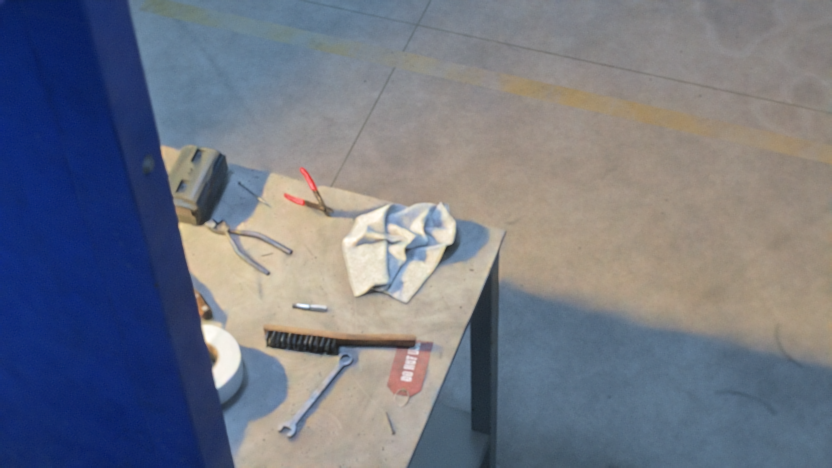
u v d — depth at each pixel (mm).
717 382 3795
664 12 4735
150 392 2021
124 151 1647
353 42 4683
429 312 2852
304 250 2963
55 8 1501
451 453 3419
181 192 2993
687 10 4739
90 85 1573
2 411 2242
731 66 4563
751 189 4227
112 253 1798
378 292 2888
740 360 3838
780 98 4465
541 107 4469
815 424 3704
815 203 4185
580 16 4734
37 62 1592
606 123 4416
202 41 4707
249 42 4697
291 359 2788
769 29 4668
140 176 1701
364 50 4657
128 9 1576
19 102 1655
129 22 1585
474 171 4303
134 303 1866
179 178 3006
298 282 2910
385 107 4487
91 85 1573
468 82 4549
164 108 4512
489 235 2976
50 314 1978
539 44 4653
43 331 2019
